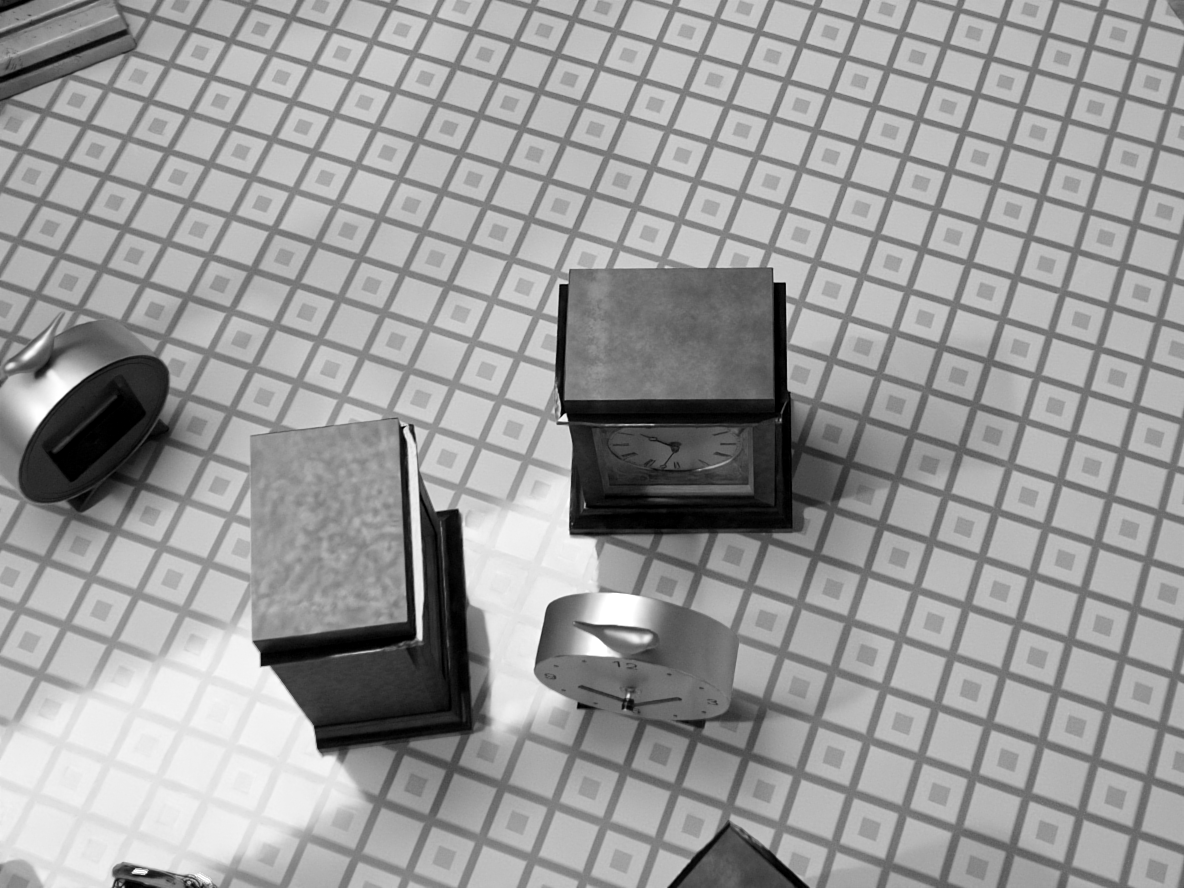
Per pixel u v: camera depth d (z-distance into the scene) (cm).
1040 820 114.7
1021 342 129.4
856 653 119.7
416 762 117.1
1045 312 130.4
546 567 122.7
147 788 116.7
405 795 116.2
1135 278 131.4
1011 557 122.4
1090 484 124.6
